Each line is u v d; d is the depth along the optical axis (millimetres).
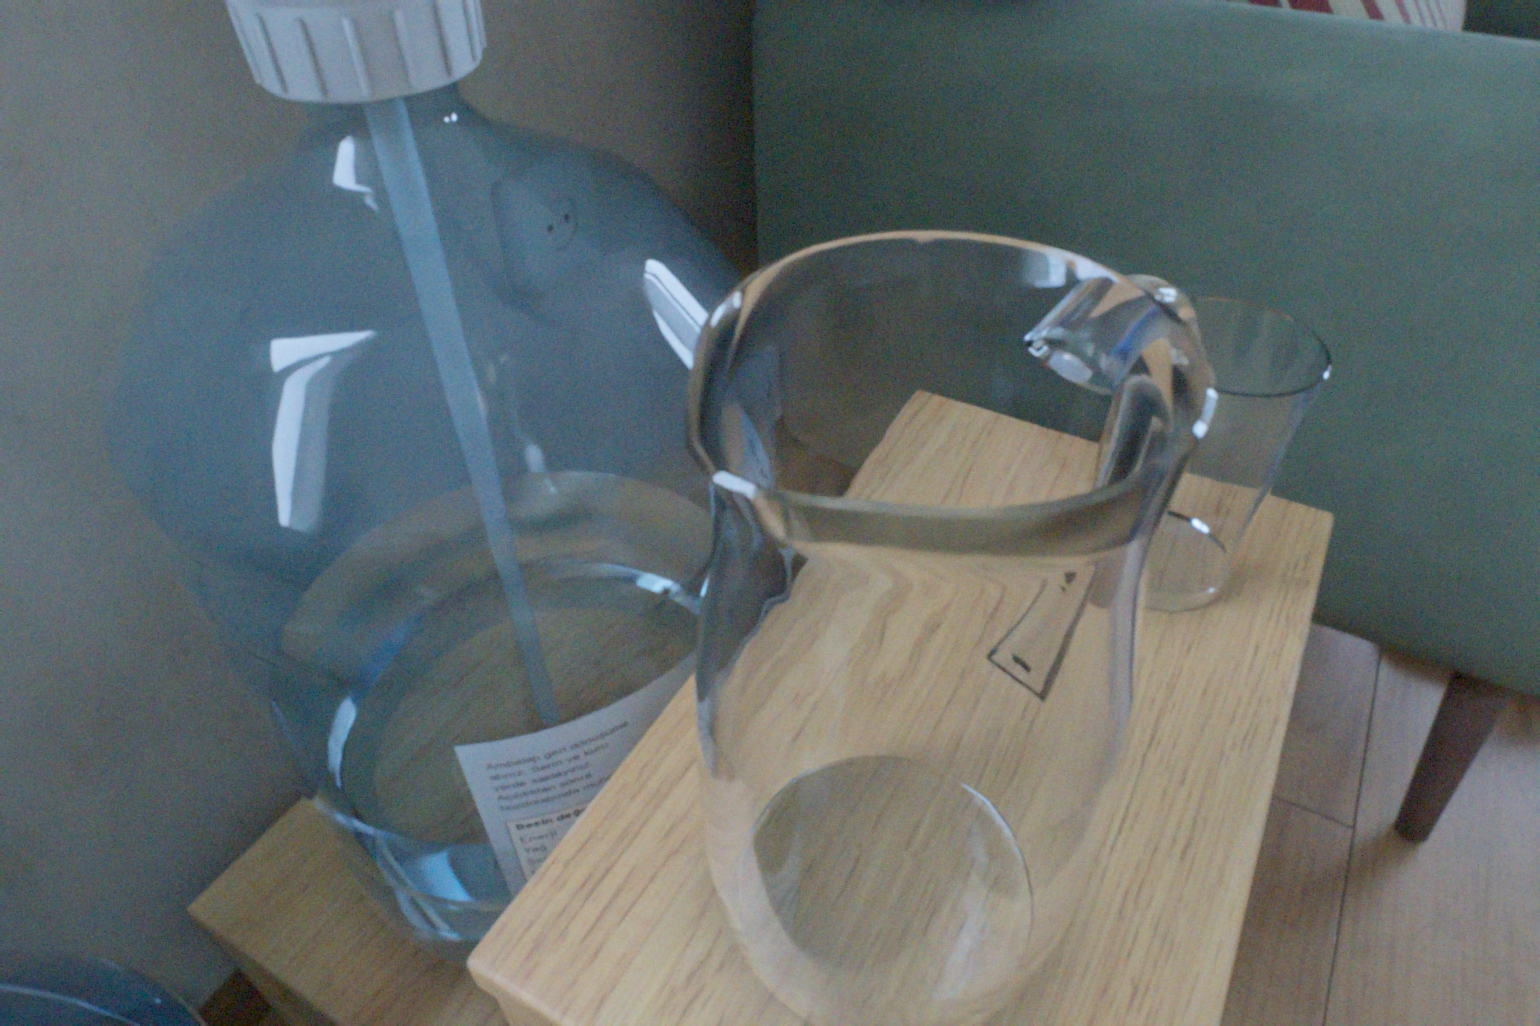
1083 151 613
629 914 330
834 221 733
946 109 641
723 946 321
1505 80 504
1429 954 773
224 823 664
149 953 644
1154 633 416
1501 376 571
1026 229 662
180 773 619
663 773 370
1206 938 321
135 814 600
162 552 560
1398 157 533
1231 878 336
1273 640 413
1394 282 570
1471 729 758
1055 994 308
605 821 355
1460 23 817
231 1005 720
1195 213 603
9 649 502
